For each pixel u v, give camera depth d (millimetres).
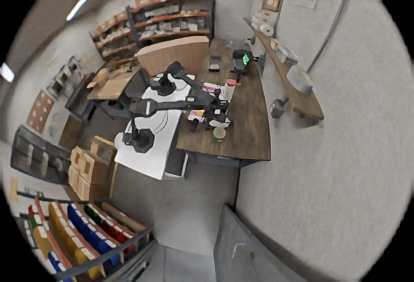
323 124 283
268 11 623
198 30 1575
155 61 1438
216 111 864
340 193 123
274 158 666
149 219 1131
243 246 369
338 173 164
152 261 707
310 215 211
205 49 1483
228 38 1966
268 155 716
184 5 1266
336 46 128
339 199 116
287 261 138
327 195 178
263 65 986
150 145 727
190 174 1498
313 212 205
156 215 1179
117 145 1389
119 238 500
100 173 1112
